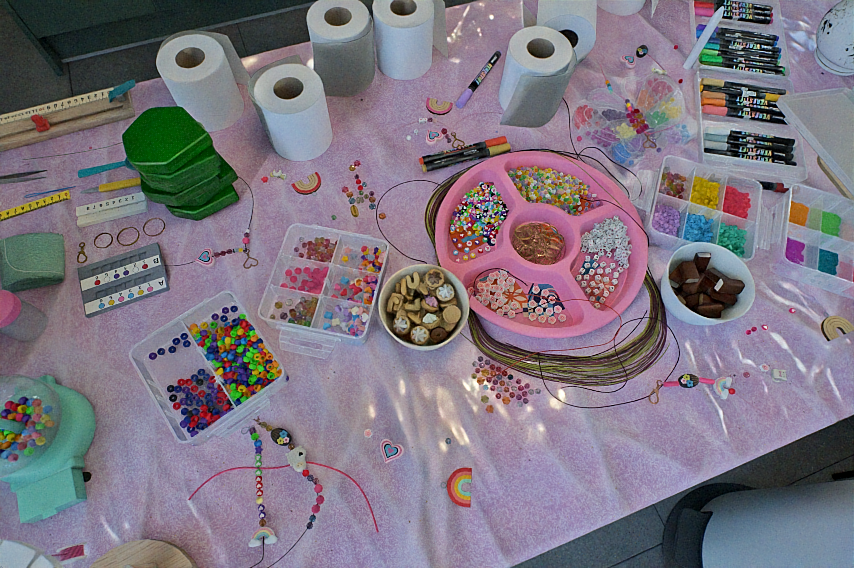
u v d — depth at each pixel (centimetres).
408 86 86.6
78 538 58.1
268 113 71.5
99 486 60.3
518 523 59.9
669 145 82.9
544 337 66.3
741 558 104.4
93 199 76.1
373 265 71.4
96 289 69.5
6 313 61.4
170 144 64.5
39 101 179.2
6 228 73.8
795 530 92.5
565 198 76.5
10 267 67.8
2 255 68.4
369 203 77.0
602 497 61.2
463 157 79.4
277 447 62.6
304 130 74.2
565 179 78.3
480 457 62.7
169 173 65.2
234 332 65.8
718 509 121.7
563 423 64.6
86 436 60.5
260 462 61.5
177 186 67.9
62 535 58.2
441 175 79.4
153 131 65.6
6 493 59.8
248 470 61.4
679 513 124.1
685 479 62.3
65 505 57.8
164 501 59.8
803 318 71.3
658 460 63.1
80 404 61.2
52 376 65.4
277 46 192.6
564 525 59.9
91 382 65.2
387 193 77.8
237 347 65.3
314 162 79.8
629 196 78.6
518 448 63.3
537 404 65.5
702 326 70.4
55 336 67.5
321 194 77.5
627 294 68.8
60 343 67.2
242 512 59.6
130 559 56.1
